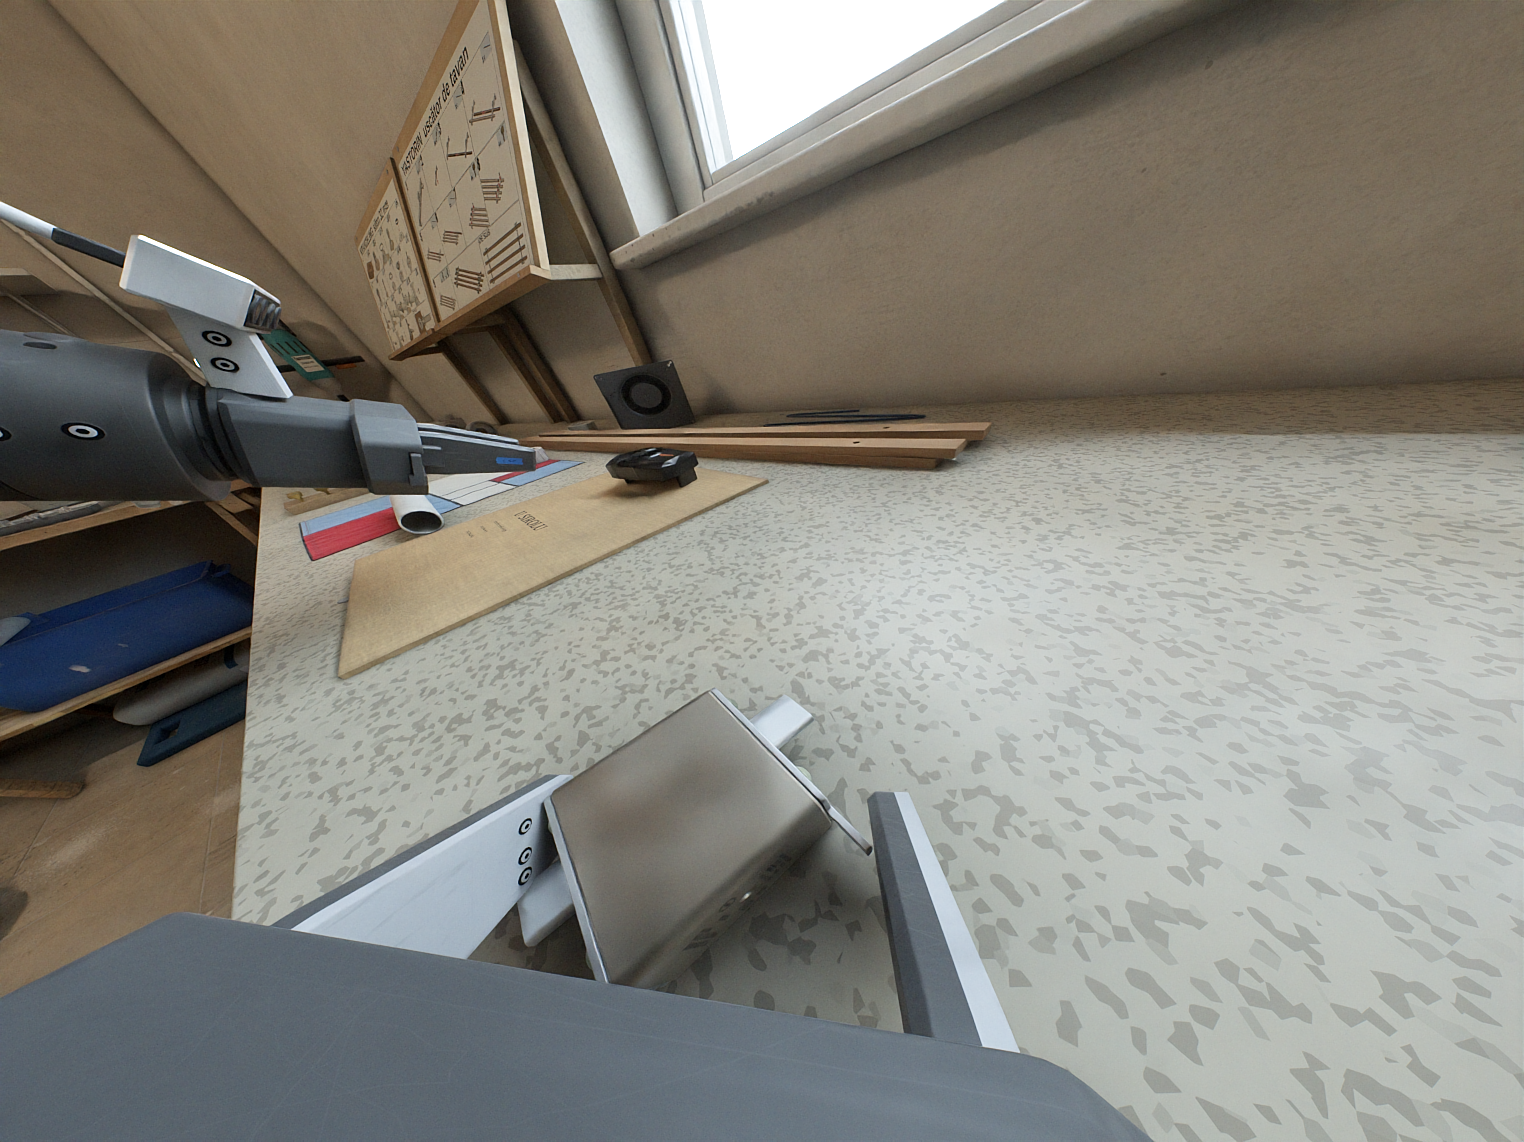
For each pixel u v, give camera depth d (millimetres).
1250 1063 57
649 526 269
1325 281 257
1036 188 296
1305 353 282
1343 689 99
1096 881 77
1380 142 216
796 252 421
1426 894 68
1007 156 293
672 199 528
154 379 154
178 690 1211
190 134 1027
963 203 324
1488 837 72
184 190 1138
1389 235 234
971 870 81
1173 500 188
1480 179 209
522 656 172
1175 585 140
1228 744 93
